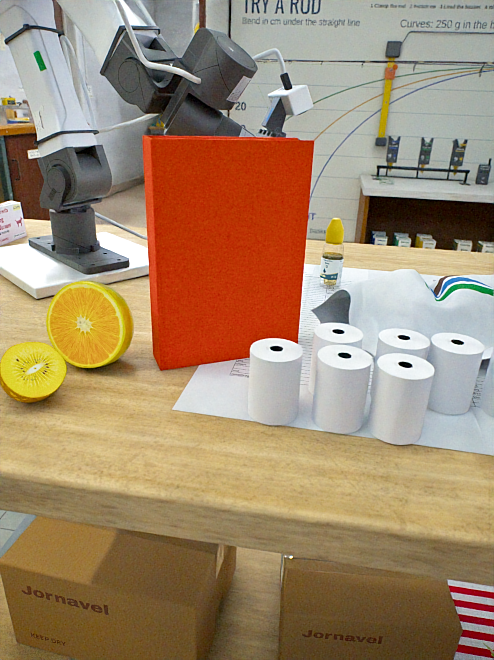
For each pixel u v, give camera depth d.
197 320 0.469
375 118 2.335
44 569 0.812
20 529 1.158
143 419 0.404
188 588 0.790
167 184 0.410
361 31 2.207
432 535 0.305
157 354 0.479
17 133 3.269
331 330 0.432
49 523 0.900
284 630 0.815
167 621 0.782
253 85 2.361
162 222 0.421
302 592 0.835
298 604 0.815
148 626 0.798
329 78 2.299
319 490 0.336
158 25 7.184
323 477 0.348
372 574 0.872
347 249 0.910
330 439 0.388
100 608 0.806
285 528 0.320
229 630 0.939
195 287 0.455
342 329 0.434
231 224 0.443
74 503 0.341
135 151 6.923
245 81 0.541
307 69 2.299
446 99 2.259
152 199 0.412
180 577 0.808
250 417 0.410
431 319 0.518
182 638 0.790
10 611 0.868
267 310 0.492
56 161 0.672
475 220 2.436
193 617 0.765
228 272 0.461
